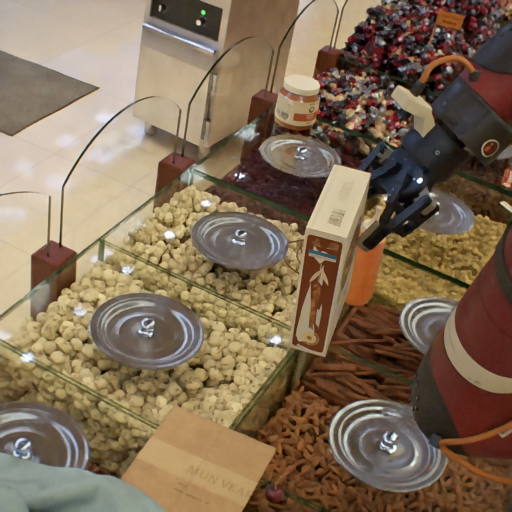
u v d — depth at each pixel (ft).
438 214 6.228
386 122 7.488
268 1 11.474
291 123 6.800
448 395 2.796
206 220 5.622
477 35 9.093
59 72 13.671
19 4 15.851
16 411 4.038
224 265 5.260
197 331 4.737
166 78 11.557
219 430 4.168
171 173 6.107
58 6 16.030
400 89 3.207
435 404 2.878
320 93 7.617
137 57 14.636
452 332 2.691
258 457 4.069
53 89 13.157
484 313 2.496
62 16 15.650
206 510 3.762
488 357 2.557
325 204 3.221
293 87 6.667
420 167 3.344
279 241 5.566
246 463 4.026
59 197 10.836
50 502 3.530
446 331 2.751
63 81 13.431
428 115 3.212
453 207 6.358
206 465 3.975
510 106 3.202
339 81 7.910
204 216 5.648
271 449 4.123
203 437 4.114
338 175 3.364
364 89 8.003
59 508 3.612
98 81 13.657
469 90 3.217
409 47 8.149
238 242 5.499
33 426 4.024
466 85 3.231
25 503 3.444
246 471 3.986
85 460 3.877
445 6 9.264
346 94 7.663
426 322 5.185
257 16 11.396
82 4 16.285
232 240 5.525
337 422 4.350
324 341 3.443
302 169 6.430
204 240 5.489
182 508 3.748
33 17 15.422
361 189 3.308
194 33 11.127
